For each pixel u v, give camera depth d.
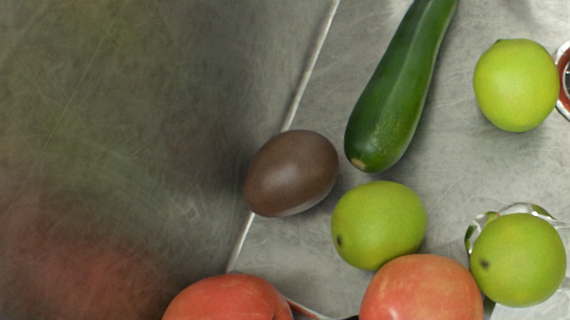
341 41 0.448
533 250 0.321
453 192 0.406
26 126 0.218
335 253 0.394
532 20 0.450
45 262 0.242
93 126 0.250
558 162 0.411
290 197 0.359
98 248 0.271
